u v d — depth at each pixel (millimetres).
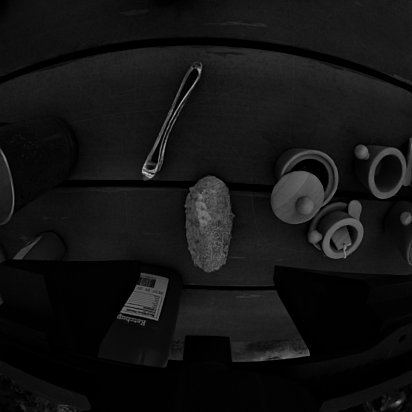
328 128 210
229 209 235
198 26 164
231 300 316
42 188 169
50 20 140
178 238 266
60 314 60
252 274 294
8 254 282
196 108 202
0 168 162
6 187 168
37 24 138
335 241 237
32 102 183
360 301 63
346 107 199
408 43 154
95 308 82
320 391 52
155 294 239
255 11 157
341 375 53
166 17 158
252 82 191
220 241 218
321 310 85
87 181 250
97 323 83
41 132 156
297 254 281
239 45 191
